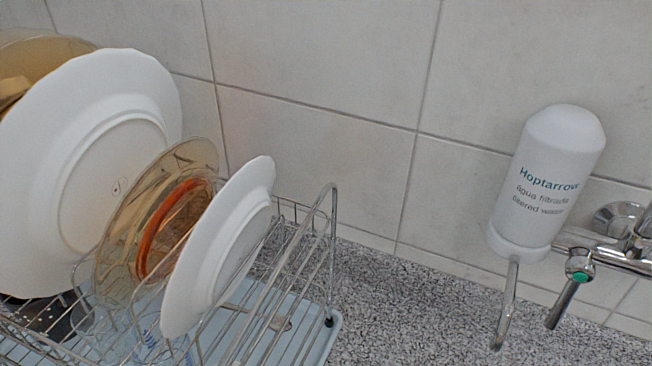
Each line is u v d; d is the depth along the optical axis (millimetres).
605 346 607
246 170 373
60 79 346
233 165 733
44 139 349
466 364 639
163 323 357
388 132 568
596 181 493
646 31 391
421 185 597
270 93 609
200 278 362
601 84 432
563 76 442
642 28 391
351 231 711
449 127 528
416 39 480
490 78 473
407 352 652
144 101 434
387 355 648
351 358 644
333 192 499
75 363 405
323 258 533
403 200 626
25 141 336
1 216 344
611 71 422
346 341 664
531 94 465
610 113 444
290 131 636
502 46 448
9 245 362
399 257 698
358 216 683
